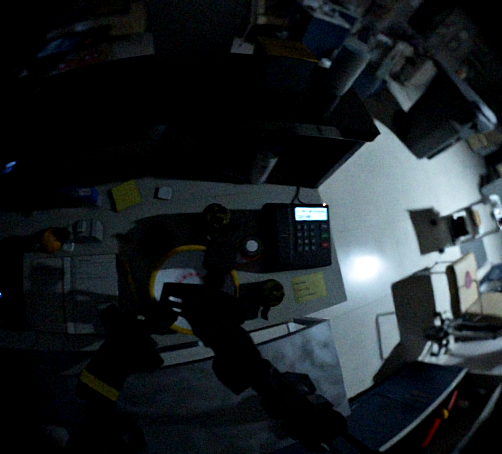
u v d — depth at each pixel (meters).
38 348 0.350
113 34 1.487
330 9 1.700
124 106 0.287
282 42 0.306
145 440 0.462
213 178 0.641
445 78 1.420
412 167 2.200
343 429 0.277
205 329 0.227
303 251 0.607
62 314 0.403
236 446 0.535
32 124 0.230
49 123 0.241
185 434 0.512
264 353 0.679
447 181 2.442
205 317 0.254
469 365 1.159
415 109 1.985
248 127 0.357
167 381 0.568
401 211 1.893
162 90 0.315
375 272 1.598
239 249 0.442
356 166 1.885
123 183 0.554
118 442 0.380
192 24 0.249
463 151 3.169
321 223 0.629
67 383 0.449
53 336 0.380
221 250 0.335
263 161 0.554
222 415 0.571
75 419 0.406
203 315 0.275
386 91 2.715
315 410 0.293
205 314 0.276
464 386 0.793
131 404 0.502
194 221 0.589
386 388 1.138
